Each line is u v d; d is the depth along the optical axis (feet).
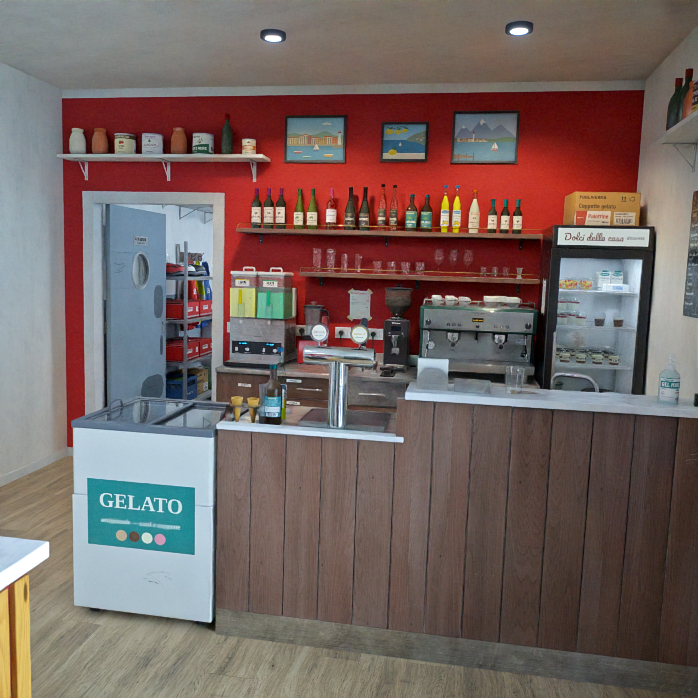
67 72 15.456
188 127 16.541
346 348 9.103
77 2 11.233
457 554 8.811
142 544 9.602
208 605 9.522
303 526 9.147
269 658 9.015
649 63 13.506
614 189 14.978
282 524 9.197
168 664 8.810
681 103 10.640
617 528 8.416
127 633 9.514
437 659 9.024
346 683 8.524
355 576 9.091
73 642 9.249
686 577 8.332
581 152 15.018
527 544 8.636
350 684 8.506
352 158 15.920
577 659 8.691
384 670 8.825
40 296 16.580
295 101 16.015
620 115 14.798
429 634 9.007
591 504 8.442
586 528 8.484
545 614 8.690
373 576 9.046
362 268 16.151
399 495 8.865
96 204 17.325
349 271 16.214
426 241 15.819
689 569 8.315
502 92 15.178
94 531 9.716
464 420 8.611
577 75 14.468
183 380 21.629
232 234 16.629
